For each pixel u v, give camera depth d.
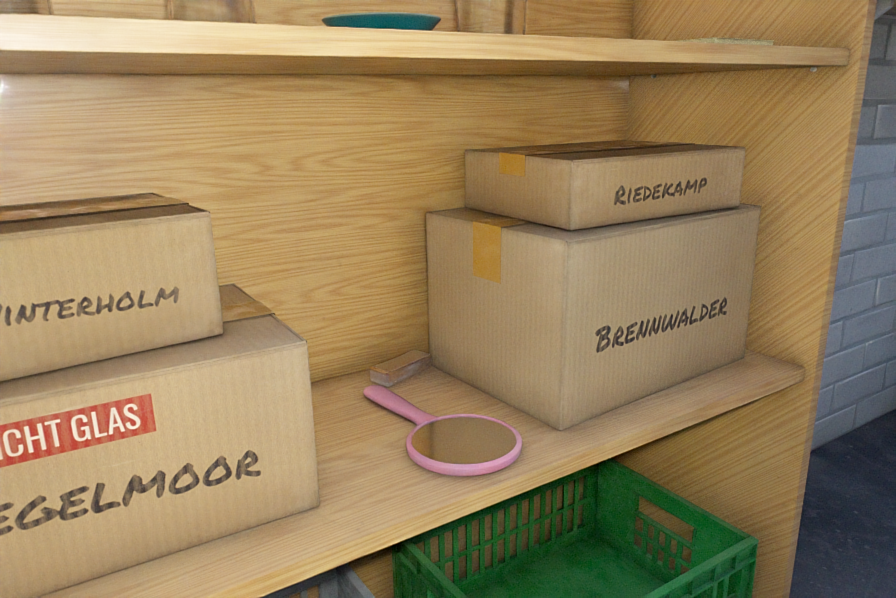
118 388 0.486
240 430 0.540
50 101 0.643
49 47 0.365
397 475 0.643
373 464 0.663
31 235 0.469
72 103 0.653
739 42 0.721
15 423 0.457
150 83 0.685
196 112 0.715
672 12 0.955
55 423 0.470
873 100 1.472
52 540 0.487
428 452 0.663
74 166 0.666
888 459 1.636
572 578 1.098
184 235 0.531
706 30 0.916
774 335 0.908
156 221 0.516
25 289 0.474
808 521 1.405
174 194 0.721
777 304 0.897
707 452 1.032
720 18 0.896
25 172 0.645
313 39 0.441
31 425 0.462
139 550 0.521
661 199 0.767
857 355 1.695
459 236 0.800
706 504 1.050
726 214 0.812
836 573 1.252
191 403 0.515
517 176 0.768
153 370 0.497
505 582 1.092
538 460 0.665
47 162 0.653
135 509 0.512
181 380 0.507
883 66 1.461
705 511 0.998
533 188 0.747
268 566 0.521
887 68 1.471
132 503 0.510
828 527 1.385
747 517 0.992
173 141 0.709
